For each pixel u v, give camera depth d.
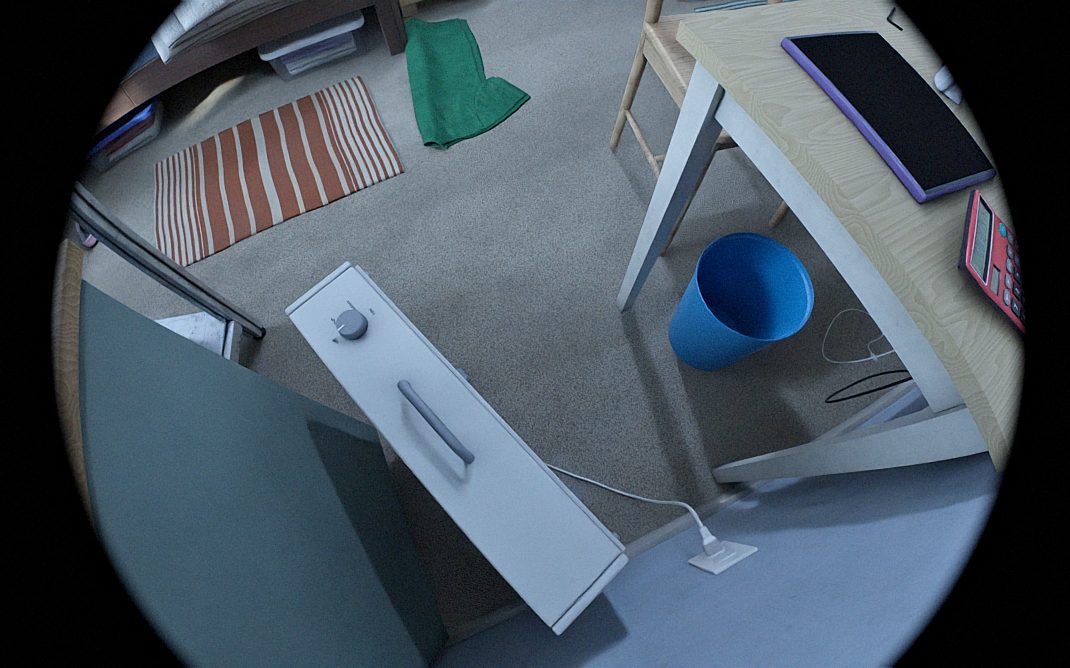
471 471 0.474
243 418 0.453
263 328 1.118
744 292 1.039
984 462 0.365
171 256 1.220
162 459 0.307
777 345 1.107
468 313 1.146
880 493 0.486
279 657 0.330
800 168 0.404
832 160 0.383
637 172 1.323
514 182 1.310
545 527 0.452
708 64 0.458
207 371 0.419
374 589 0.581
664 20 0.917
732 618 0.389
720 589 0.475
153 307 1.161
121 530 0.234
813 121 0.403
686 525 0.866
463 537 0.941
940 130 0.390
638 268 0.926
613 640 0.477
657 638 0.427
